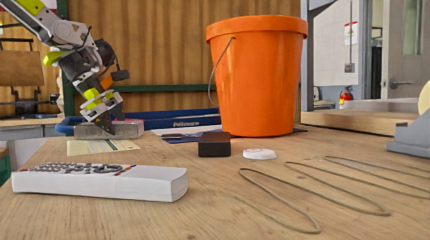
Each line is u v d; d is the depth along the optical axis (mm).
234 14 1566
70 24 675
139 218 267
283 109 693
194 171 422
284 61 668
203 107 1536
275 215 266
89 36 713
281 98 684
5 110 3053
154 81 1425
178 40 1457
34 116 2617
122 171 328
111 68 1343
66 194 337
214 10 1519
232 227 245
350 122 802
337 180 361
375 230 232
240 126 704
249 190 335
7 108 3059
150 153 557
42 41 666
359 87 3467
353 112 884
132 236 234
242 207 286
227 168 433
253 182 358
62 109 2941
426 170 388
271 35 646
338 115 840
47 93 3193
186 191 337
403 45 2066
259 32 644
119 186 313
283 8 1684
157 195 304
